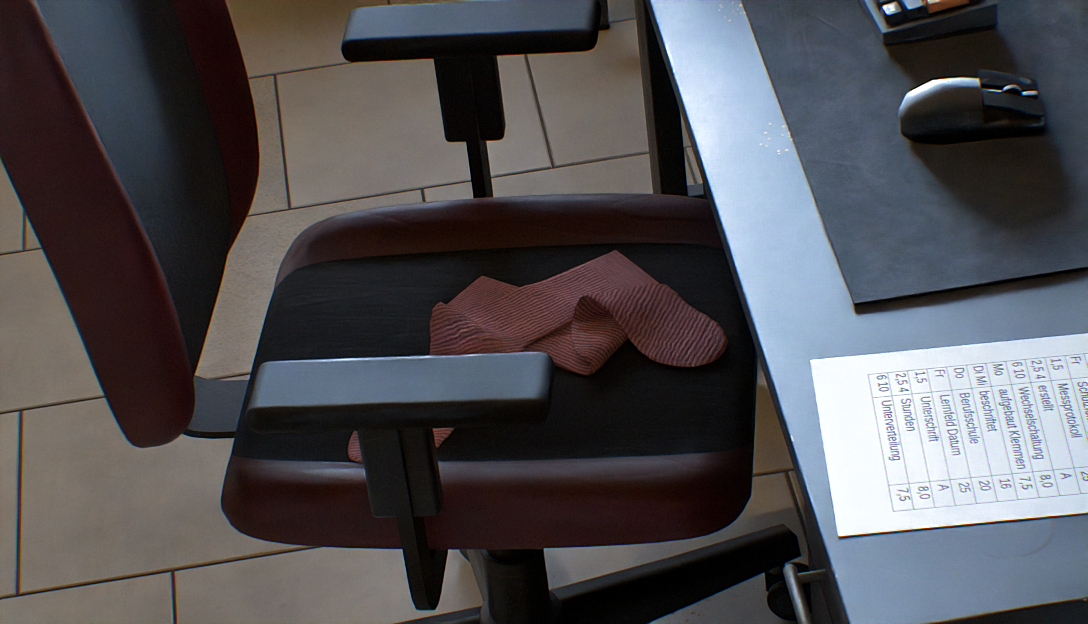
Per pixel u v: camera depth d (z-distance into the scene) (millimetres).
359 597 3322
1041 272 2409
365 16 2999
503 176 3973
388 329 2887
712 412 2741
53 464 3569
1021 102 2564
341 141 4079
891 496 2209
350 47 2964
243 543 3416
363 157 4042
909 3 2706
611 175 3947
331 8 4372
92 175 2496
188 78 2845
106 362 2610
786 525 3347
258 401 2506
